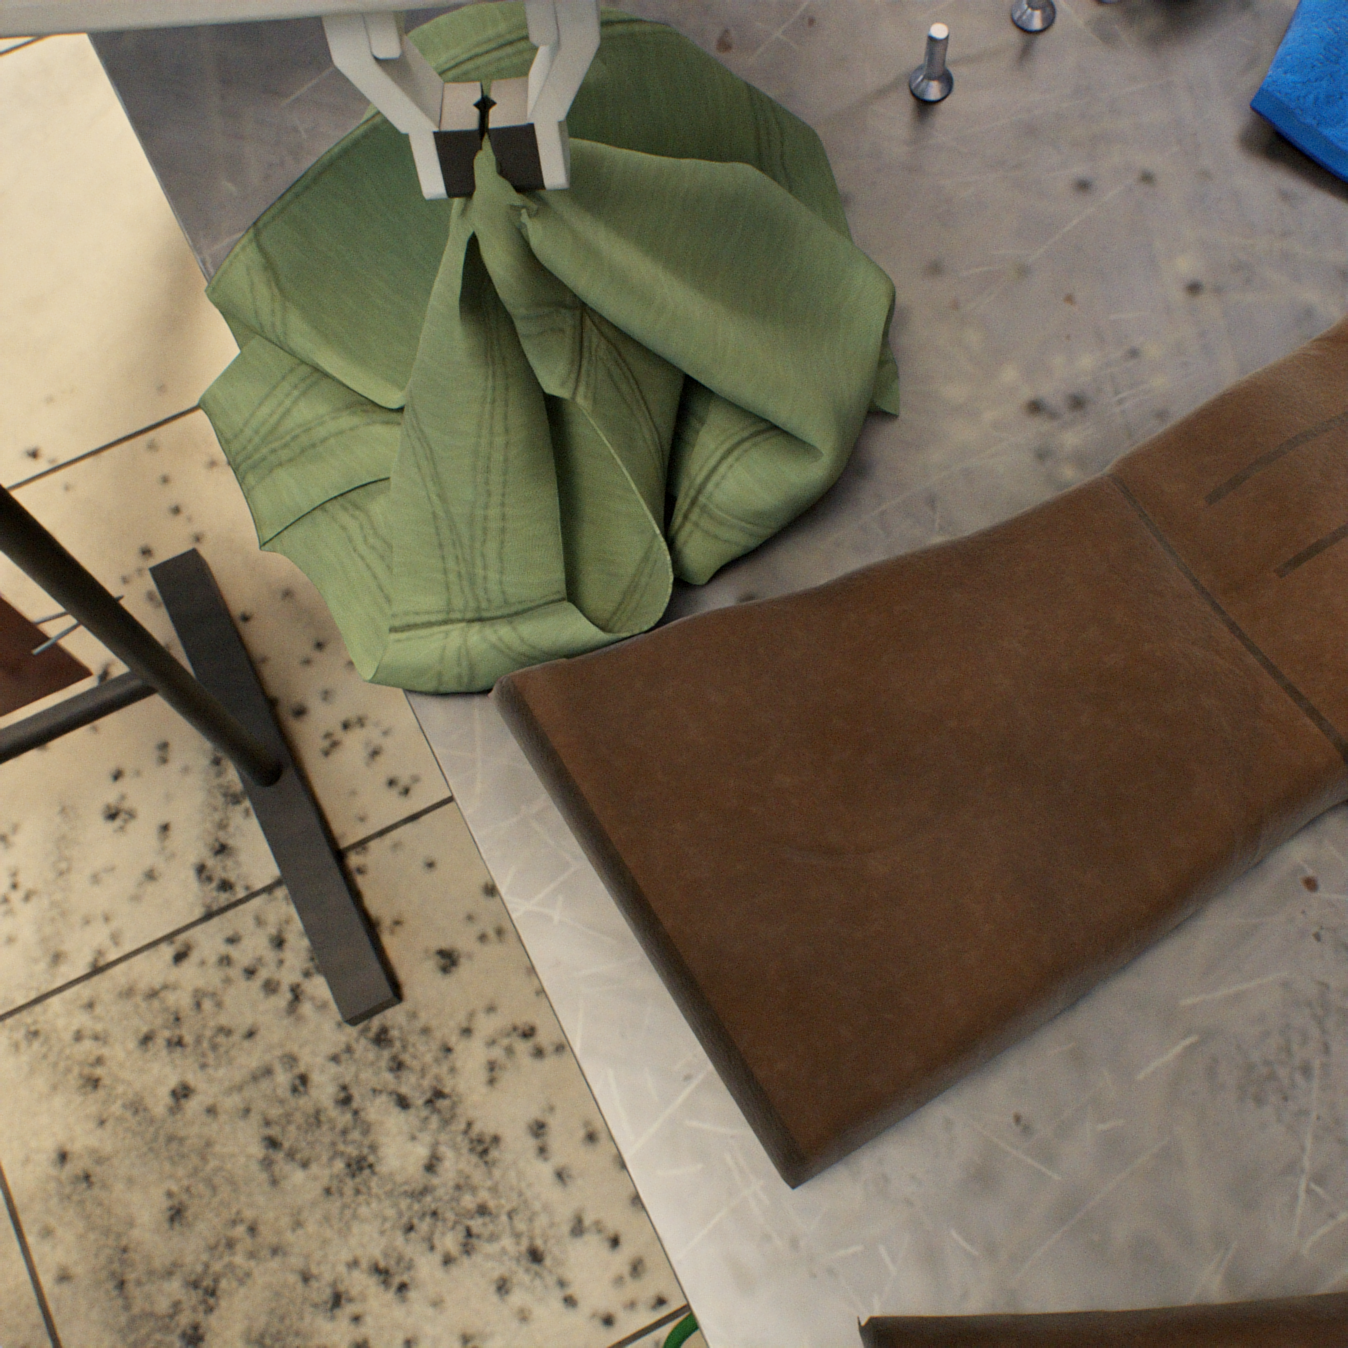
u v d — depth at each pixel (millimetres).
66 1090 1231
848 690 387
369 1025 1235
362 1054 1229
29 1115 1226
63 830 1294
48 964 1261
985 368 437
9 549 842
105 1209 1203
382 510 422
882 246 450
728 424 410
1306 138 447
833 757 385
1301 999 382
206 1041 1237
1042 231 450
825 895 371
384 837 1281
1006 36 470
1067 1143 374
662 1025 386
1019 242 449
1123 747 373
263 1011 1243
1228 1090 376
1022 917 362
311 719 1315
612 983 389
